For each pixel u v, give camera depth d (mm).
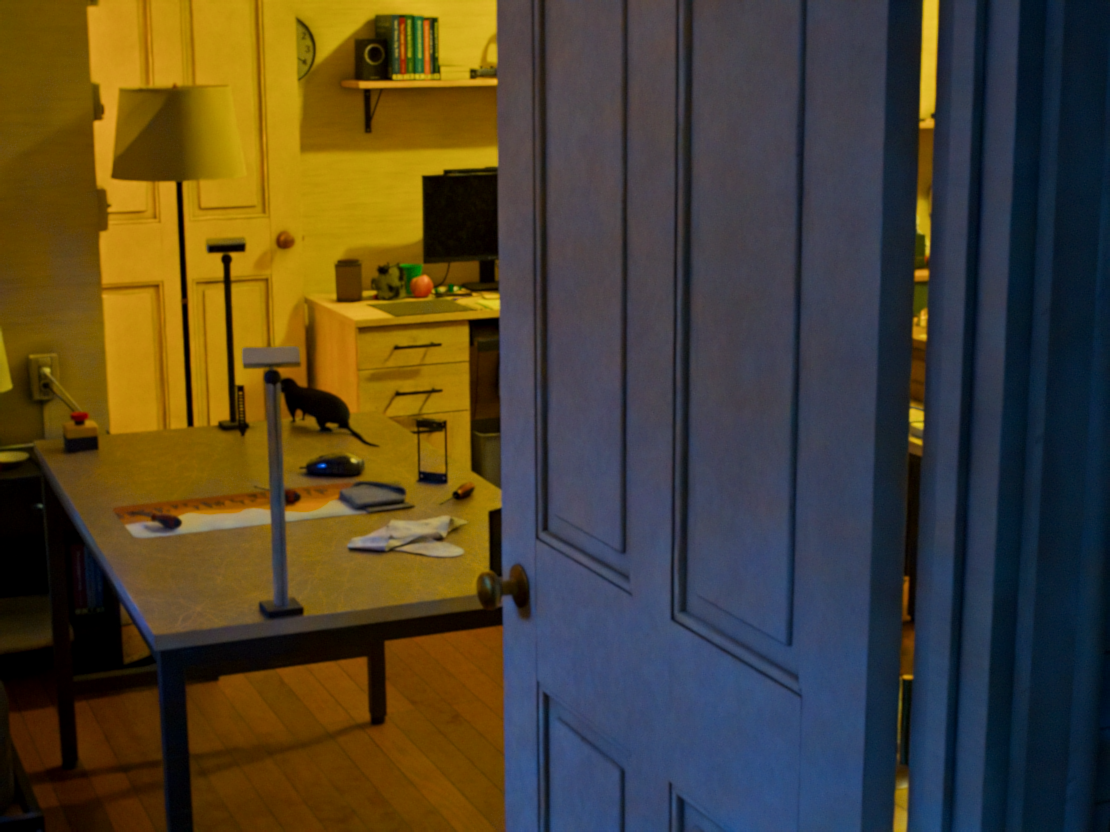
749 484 1966
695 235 2036
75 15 5050
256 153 6462
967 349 1654
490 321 6780
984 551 1669
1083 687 1702
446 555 3302
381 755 4448
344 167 6794
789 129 1828
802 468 1880
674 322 2076
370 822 4076
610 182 2197
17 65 5015
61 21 5039
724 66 1930
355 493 3667
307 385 6901
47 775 4331
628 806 2332
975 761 1710
